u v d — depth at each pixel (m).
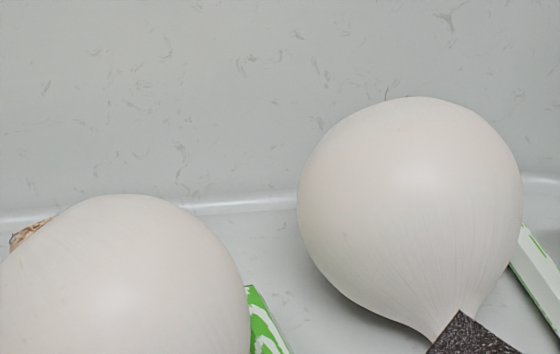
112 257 0.266
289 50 0.411
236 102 0.419
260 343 0.338
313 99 0.424
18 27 0.385
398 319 0.352
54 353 0.259
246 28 0.402
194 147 0.426
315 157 0.352
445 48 0.423
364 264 0.334
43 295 0.263
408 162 0.326
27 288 0.266
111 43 0.395
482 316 0.377
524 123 0.451
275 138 0.431
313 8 0.403
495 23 0.422
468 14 0.417
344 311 0.378
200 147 0.427
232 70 0.411
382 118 0.340
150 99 0.411
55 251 0.270
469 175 0.327
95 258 0.266
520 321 0.375
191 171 0.432
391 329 0.369
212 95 0.415
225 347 0.279
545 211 0.445
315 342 0.362
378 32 0.414
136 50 0.398
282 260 0.407
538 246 0.394
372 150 0.332
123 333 0.259
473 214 0.326
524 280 0.384
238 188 0.441
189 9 0.394
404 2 0.409
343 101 0.428
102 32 0.392
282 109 0.424
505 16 0.421
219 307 0.278
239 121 0.423
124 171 0.426
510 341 0.365
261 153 0.434
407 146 0.329
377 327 0.370
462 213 0.325
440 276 0.330
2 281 0.275
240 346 0.287
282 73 0.415
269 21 0.402
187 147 0.425
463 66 0.430
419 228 0.324
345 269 0.341
